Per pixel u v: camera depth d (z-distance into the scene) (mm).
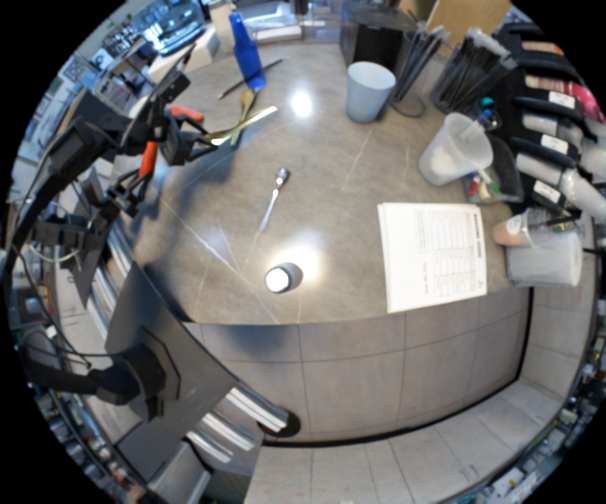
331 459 971
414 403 1227
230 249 358
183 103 374
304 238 360
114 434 427
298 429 1197
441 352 1245
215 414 318
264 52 382
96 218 215
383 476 729
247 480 1169
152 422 866
